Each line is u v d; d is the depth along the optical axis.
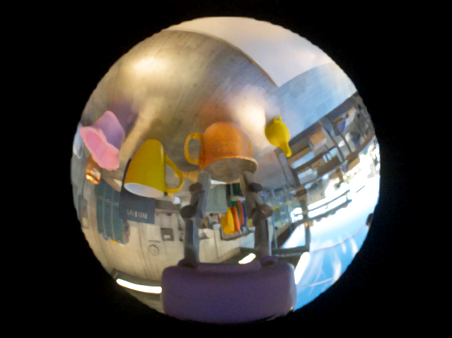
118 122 0.086
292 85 0.088
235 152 0.120
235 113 0.150
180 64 0.057
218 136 0.128
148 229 1.572
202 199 0.074
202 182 0.090
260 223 0.056
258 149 0.253
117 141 0.095
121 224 0.908
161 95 0.092
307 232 1.371
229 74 0.086
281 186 4.887
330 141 1.462
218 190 2.708
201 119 0.153
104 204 0.720
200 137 0.157
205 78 0.088
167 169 0.282
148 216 0.200
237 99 0.125
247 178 0.096
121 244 0.677
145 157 0.130
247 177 0.097
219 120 0.161
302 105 0.121
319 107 0.110
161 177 0.152
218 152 0.121
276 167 2.512
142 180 0.113
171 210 1.674
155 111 0.113
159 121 0.133
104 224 0.510
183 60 0.053
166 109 0.117
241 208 3.183
